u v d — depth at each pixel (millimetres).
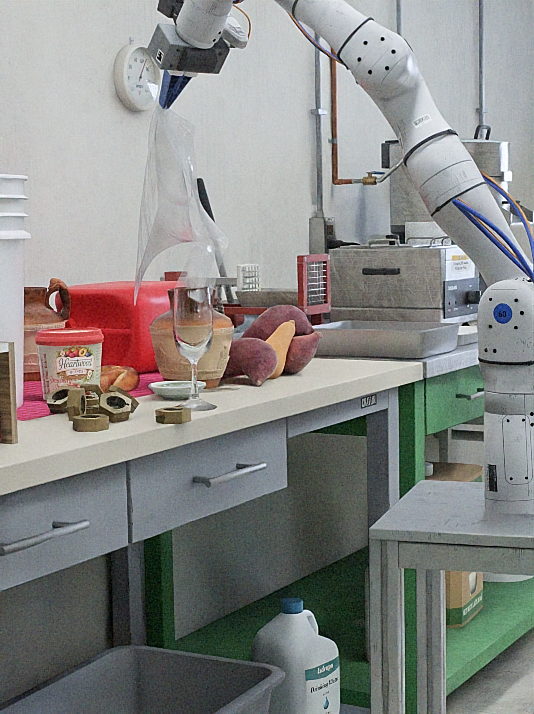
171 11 2236
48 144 2888
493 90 5132
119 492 1930
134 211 3164
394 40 1973
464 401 3053
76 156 2971
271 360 2403
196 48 2199
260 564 3727
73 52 2950
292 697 2677
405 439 2835
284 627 2704
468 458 5036
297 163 3833
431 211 1977
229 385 2422
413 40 4487
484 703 3331
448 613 3386
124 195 3128
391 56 1969
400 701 1875
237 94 3542
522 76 5402
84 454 1792
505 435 1917
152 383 2278
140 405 2180
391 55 1969
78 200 2982
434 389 2902
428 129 1996
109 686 2657
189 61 2190
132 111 3144
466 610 3425
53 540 1805
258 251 3662
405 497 2052
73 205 2968
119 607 3093
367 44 1980
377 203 4291
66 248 2952
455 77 4808
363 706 2946
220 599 3552
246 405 2156
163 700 2668
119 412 1990
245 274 3072
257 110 3633
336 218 4051
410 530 1839
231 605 3601
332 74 3981
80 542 1856
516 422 1910
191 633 3387
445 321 3365
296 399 2290
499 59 5176
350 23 1994
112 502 1916
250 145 3607
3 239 2081
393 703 1870
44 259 2889
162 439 1948
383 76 1972
